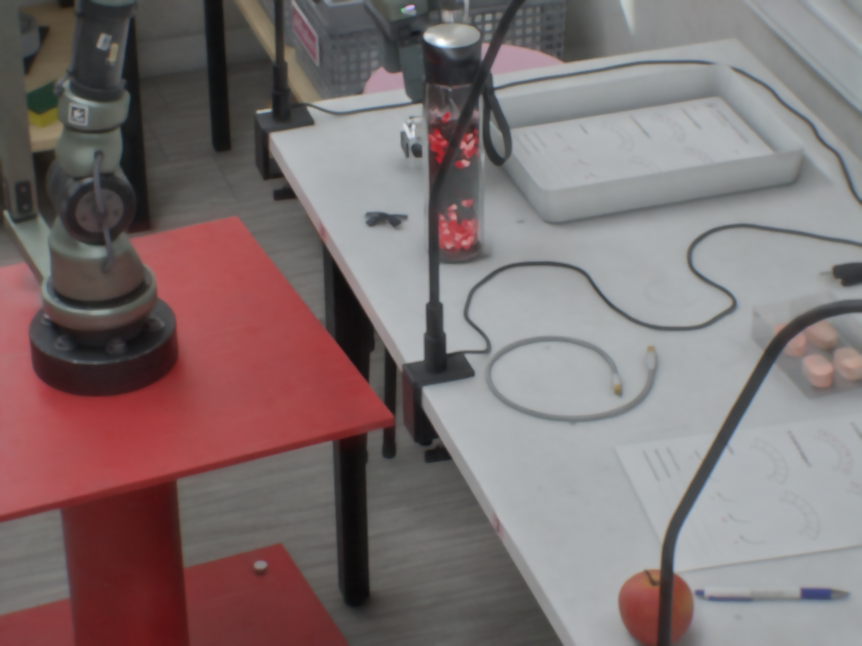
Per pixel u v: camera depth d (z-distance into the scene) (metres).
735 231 2.871
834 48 3.023
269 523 3.668
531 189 2.901
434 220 2.527
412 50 2.896
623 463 2.479
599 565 2.342
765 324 2.699
